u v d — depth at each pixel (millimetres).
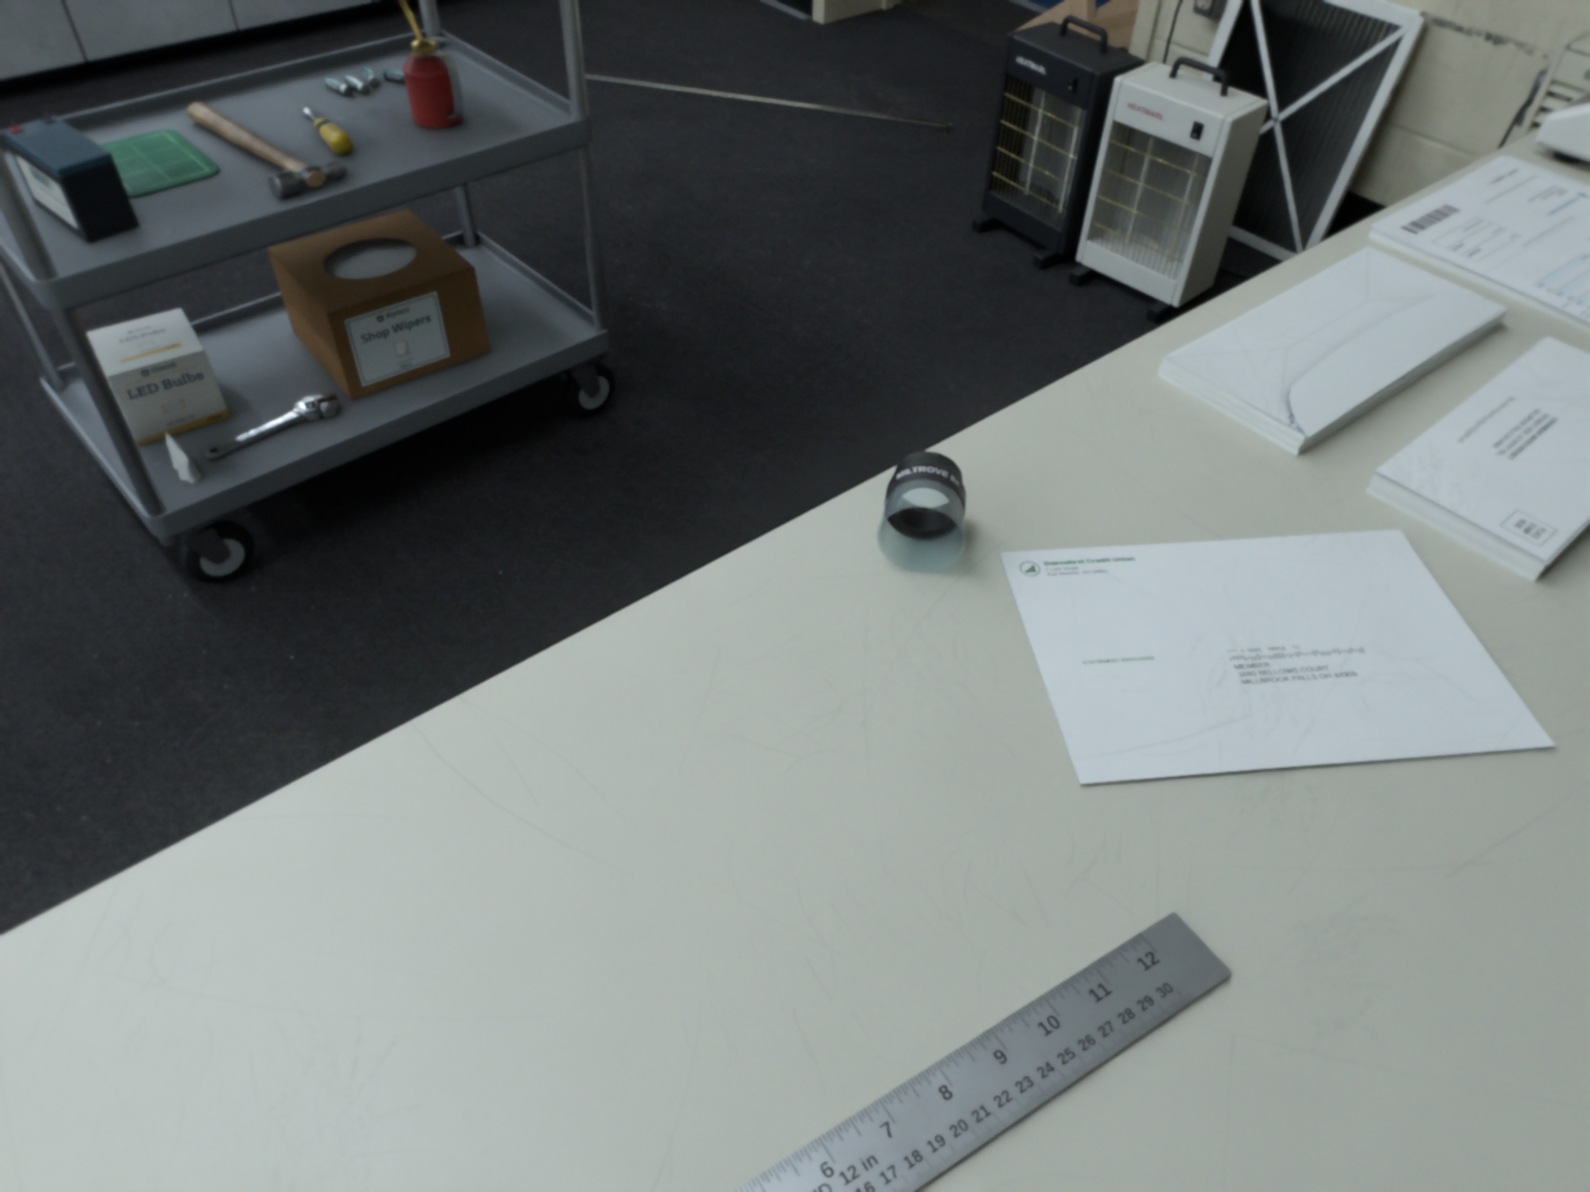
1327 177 2402
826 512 648
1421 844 505
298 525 1820
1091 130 2264
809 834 499
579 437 2001
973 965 458
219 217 1480
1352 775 530
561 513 1860
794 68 3203
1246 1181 404
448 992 443
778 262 2447
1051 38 2304
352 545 1792
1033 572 617
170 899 467
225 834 490
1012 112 2441
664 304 2315
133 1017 433
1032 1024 439
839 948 461
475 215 2551
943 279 2419
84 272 1339
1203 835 504
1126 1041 435
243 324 1943
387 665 1622
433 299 1787
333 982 445
